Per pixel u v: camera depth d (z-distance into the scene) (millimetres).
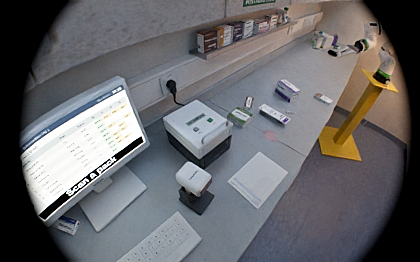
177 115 678
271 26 1024
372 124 2105
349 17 1673
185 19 286
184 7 271
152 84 638
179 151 730
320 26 1952
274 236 1298
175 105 863
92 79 510
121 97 457
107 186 612
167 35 634
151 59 637
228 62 932
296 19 1341
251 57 1193
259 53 1252
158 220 555
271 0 444
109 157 513
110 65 532
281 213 1426
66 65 188
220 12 336
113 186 617
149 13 235
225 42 789
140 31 240
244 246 506
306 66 1374
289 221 1378
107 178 594
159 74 639
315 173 1696
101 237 504
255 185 646
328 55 1585
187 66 725
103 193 595
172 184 646
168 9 253
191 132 616
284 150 768
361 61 1839
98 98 405
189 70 745
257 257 1196
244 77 1210
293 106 992
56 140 360
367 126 2167
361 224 1322
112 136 489
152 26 249
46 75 175
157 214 568
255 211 582
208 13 315
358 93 2053
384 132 2029
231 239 520
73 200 463
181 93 853
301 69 1330
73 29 174
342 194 1531
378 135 2082
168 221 539
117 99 450
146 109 739
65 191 429
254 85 1140
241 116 867
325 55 1578
